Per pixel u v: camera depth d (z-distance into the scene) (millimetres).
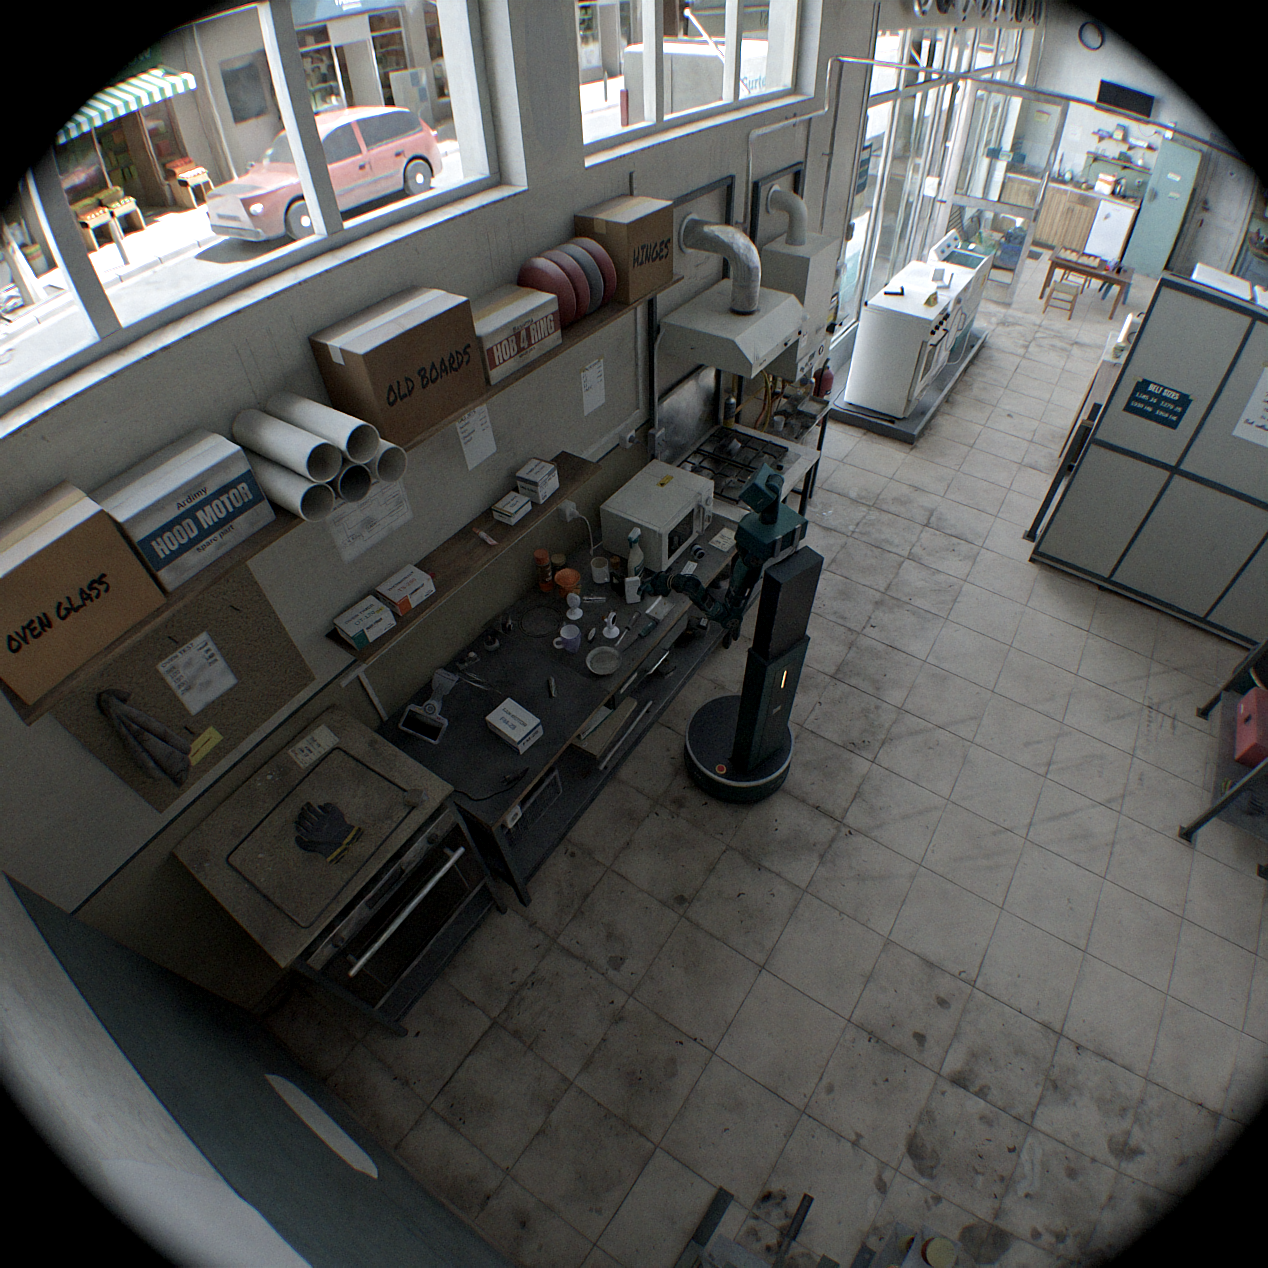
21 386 1258
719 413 3872
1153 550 3815
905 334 4861
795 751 3484
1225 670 3746
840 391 5678
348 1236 1300
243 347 1554
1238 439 3152
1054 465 5120
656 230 2311
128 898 1896
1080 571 4192
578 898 3009
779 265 3437
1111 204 7661
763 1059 2559
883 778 3368
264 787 2110
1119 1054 2471
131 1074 1188
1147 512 3697
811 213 3855
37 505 1253
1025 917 2878
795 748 3496
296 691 2153
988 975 2725
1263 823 2844
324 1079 2516
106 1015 1344
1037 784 3312
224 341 1507
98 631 1321
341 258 1685
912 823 3203
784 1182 2273
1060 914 2876
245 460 1480
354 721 2275
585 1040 2623
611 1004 2713
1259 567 3470
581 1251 2141
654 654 2938
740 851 3137
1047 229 8310
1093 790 3274
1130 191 7768
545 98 1941
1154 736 3467
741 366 2870
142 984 1759
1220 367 3002
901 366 5042
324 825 2007
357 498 1651
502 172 2077
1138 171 7555
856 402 5459
